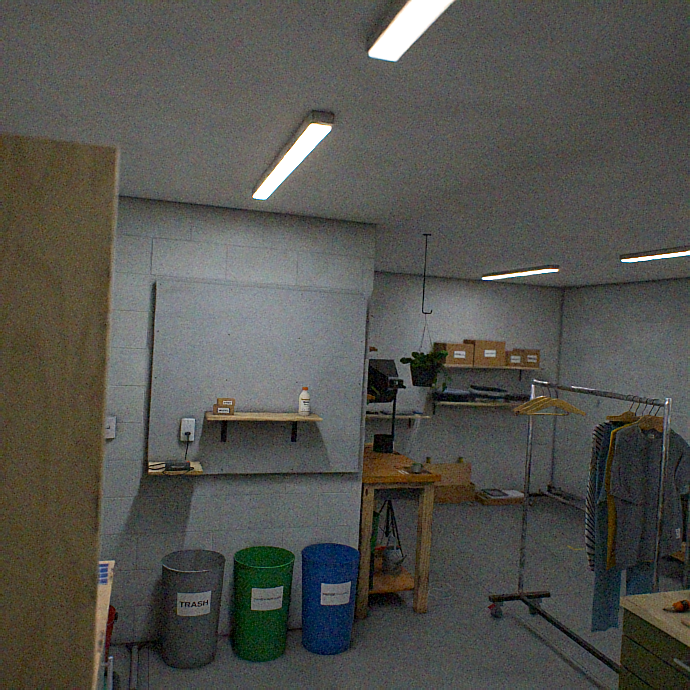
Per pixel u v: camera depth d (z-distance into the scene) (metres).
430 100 1.764
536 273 6.038
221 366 3.507
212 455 3.507
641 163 2.245
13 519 1.052
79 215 1.068
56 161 1.055
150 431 3.405
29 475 1.058
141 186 3.108
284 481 3.692
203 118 2.026
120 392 3.407
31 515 1.060
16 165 1.037
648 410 6.018
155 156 2.527
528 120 1.877
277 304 3.590
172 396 3.433
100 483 1.092
